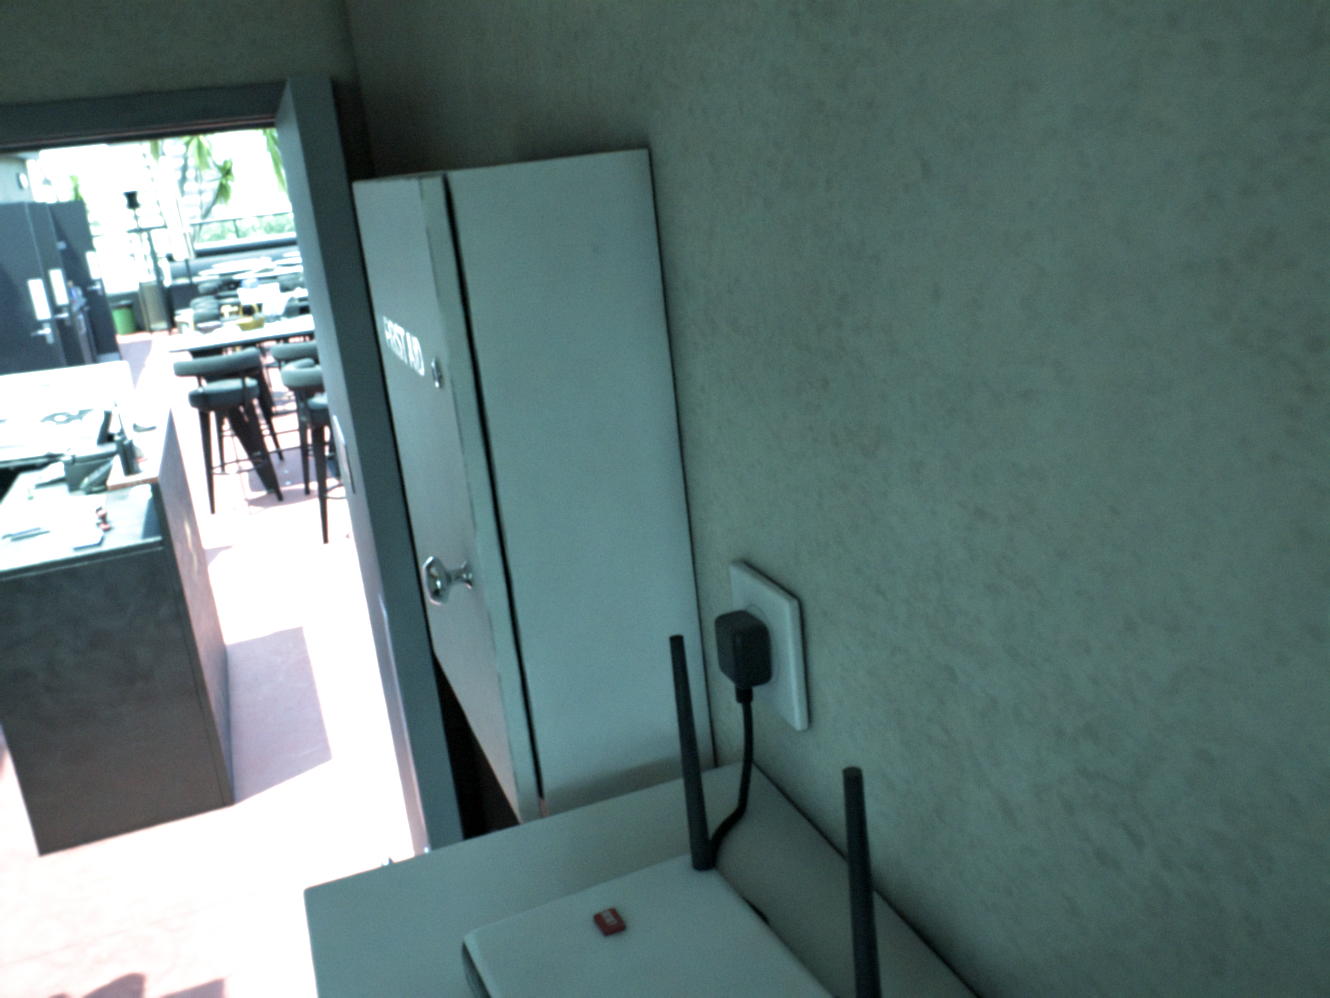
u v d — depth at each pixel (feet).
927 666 1.841
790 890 2.189
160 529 11.707
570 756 2.776
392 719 6.408
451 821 4.680
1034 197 1.385
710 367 2.448
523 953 1.916
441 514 3.026
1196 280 1.179
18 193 47.527
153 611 11.857
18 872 11.777
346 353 4.148
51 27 5.972
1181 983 1.414
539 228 2.477
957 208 1.532
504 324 2.496
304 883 11.045
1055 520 1.467
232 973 9.890
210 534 22.703
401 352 3.129
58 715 11.766
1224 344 1.162
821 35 1.768
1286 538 1.137
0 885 11.583
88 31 6.030
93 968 10.160
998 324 1.498
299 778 13.005
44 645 11.577
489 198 2.428
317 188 3.995
